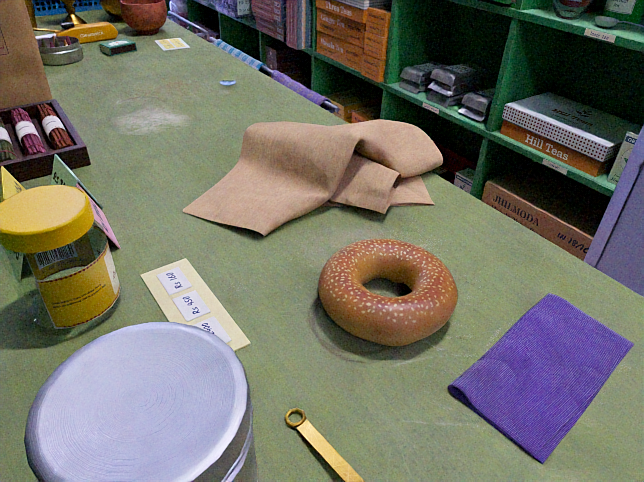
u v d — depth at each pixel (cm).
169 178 53.1
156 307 37.5
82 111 67.1
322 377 32.7
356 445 28.8
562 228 129.7
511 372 33.0
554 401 31.2
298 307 37.9
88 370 20.4
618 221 79.2
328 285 35.5
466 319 37.3
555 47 134.7
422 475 27.5
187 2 286.0
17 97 63.9
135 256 42.3
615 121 125.2
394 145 51.6
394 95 171.4
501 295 39.6
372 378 32.7
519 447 29.0
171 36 98.5
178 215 47.5
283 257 42.7
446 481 27.2
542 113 127.9
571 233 127.9
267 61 233.1
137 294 38.5
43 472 16.7
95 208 44.5
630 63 125.8
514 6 119.8
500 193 143.2
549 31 129.5
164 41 94.9
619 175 114.2
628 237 76.3
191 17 291.7
